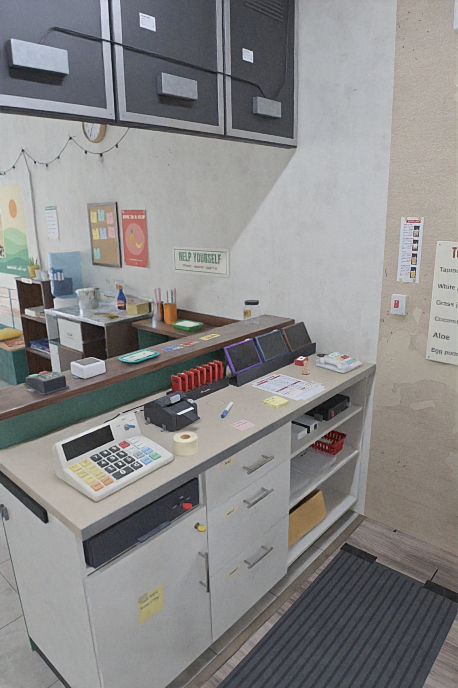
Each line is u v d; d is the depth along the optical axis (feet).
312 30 7.187
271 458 5.718
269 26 6.781
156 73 5.484
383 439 8.015
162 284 11.079
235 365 6.975
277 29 6.923
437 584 6.919
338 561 7.490
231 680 5.543
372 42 6.622
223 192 9.186
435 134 6.359
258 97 6.731
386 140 6.837
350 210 7.485
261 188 8.556
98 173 11.820
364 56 6.750
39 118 13.173
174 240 10.455
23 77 4.368
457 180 6.310
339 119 7.249
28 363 15.091
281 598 6.797
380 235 7.244
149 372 6.648
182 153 9.691
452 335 6.796
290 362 7.877
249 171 8.649
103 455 4.695
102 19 4.827
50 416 5.590
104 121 5.115
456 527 7.445
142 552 4.528
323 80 7.270
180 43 5.657
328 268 8.000
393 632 6.135
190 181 9.718
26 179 14.454
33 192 14.325
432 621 6.274
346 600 6.708
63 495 4.319
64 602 4.579
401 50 6.383
